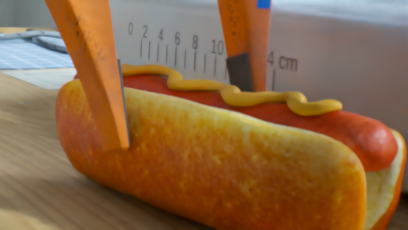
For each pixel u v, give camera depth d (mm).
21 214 324
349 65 365
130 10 534
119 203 343
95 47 316
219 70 450
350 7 436
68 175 382
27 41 882
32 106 540
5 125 481
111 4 556
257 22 357
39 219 319
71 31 319
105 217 325
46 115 514
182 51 482
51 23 1657
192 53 473
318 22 386
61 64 725
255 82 350
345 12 396
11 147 430
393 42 344
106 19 321
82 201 344
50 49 826
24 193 352
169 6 496
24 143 440
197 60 469
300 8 411
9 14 1812
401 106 339
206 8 464
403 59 338
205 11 464
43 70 686
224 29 364
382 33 350
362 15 381
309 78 388
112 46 319
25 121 494
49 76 657
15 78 644
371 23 360
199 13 468
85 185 367
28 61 735
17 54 779
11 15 1814
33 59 750
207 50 460
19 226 310
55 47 816
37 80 636
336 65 372
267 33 358
